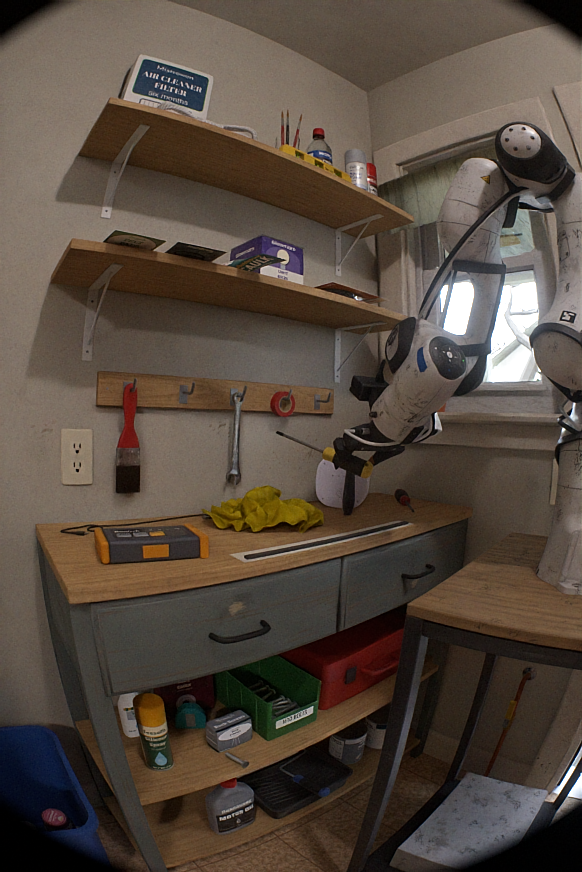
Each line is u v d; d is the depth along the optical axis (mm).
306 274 1195
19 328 738
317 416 1230
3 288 707
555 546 529
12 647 704
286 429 1163
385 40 1037
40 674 737
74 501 822
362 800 893
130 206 867
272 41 1083
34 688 722
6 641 697
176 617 574
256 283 840
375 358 1379
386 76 1255
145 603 548
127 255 664
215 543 749
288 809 753
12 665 697
